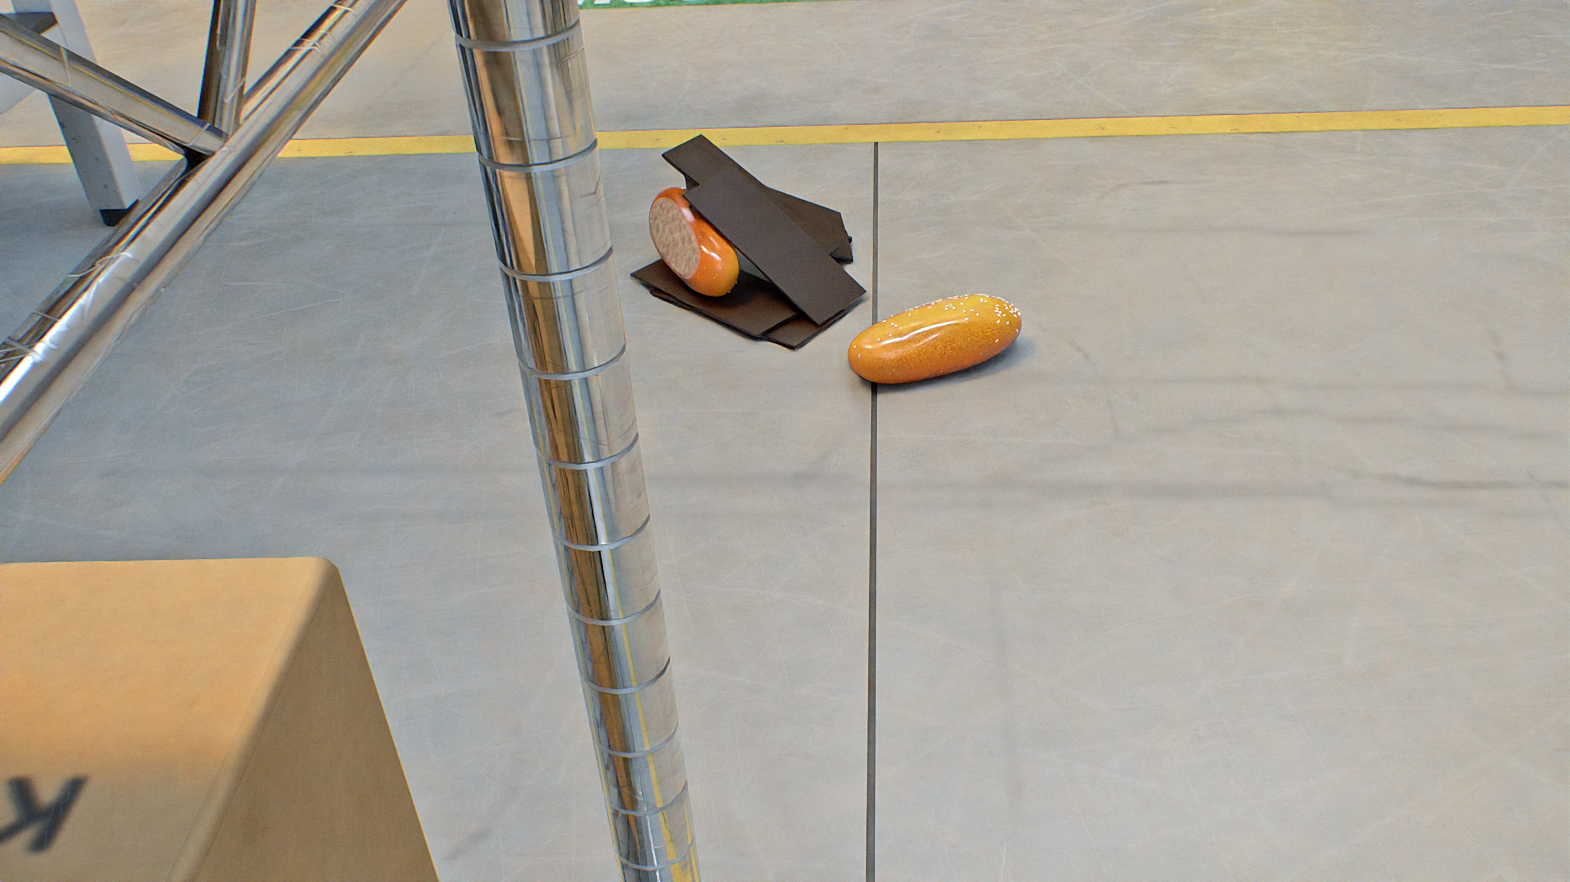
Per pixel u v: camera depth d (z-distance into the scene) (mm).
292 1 2069
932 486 999
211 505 1029
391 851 291
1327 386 1076
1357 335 1135
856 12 1882
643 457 1049
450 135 1601
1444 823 732
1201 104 1552
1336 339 1132
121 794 217
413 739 823
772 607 901
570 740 815
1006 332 1114
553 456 319
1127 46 1717
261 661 240
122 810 214
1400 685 815
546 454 320
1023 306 1204
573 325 297
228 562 263
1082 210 1351
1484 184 1349
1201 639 855
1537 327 1130
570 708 837
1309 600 879
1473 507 946
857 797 768
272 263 1353
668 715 377
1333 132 1470
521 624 901
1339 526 937
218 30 125
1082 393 1087
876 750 796
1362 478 979
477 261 1332
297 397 1147
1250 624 864
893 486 1001
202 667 240
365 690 278
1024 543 941
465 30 261
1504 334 1124
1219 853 725
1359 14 1765
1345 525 937
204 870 209
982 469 1012
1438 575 891
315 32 147
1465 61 1614
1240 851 725
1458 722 789
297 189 1497
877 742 801
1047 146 1481
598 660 357
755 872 731
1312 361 1107
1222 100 1558
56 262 1382
